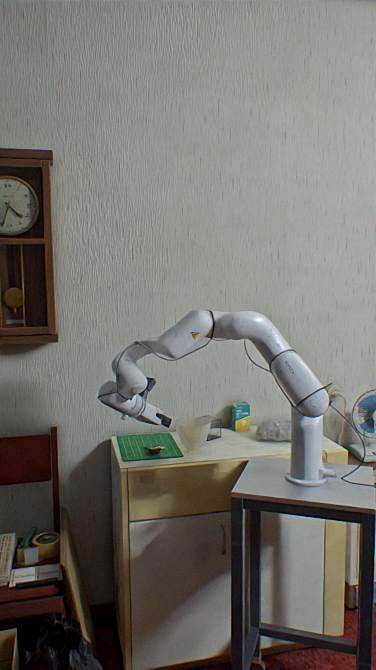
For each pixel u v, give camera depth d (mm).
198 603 1859
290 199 2229
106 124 2028
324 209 2268
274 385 2298
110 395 1538
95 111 2014
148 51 2037
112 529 2196
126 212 2079
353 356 2372
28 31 1933
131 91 2037
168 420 1692
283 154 2202
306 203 2247
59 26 1955
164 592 1825
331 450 1938
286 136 2197
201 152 2123
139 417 1661
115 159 2049
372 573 1424
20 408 2062
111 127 2034
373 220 2326
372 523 1411
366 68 2247
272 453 1908
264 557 1900
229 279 2203
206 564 1851
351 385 2384
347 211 2294
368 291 2356
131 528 1775
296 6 2151
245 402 2222
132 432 2174
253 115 2156
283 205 2224
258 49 2134
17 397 2055
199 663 1948
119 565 1930
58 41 1960
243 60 2124
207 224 2158
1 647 1639
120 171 2058
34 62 1948
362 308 2358
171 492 1794
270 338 1538
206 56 2089
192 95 2092
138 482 1764
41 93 1964
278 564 1916
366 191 2305
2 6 1905
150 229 2107
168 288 2148
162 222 2115
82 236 2050
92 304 2085
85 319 2084
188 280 2164
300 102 2196
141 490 1769
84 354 2097
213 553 1853
